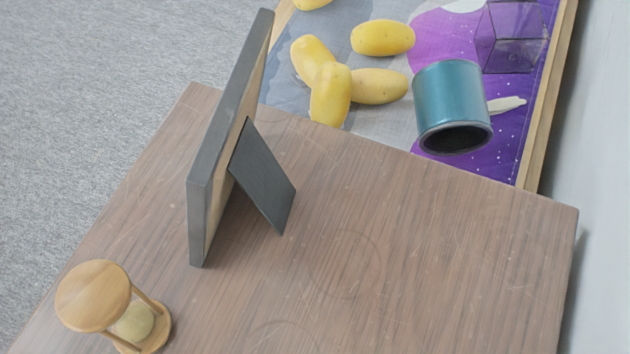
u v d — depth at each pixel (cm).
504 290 49.6
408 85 72.8
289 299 49.4
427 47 80.5
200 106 61.2
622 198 48.6
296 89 76.7
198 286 50.2
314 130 59.2
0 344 131.0
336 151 57.7
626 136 53.0
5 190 153.4
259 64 40.8
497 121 73.3
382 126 73.1
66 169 156.7
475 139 68.8
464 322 48.1
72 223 147.6
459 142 70.3
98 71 176.2
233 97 35.9
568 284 54.7
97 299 37.1
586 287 49.6
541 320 48.1
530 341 47.2
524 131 72.3
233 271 50.9
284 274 50.7
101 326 36.2
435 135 70.9
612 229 48.3
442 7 84.9
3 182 154.7
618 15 71.7
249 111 45.7
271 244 52.3
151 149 58.2
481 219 53.3
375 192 55.1
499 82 76.8
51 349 47.4
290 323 48.3
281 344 47.3
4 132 163.9
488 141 66.1
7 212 149.7
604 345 41.9
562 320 52.8
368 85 70.6
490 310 48.6
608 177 54.0
